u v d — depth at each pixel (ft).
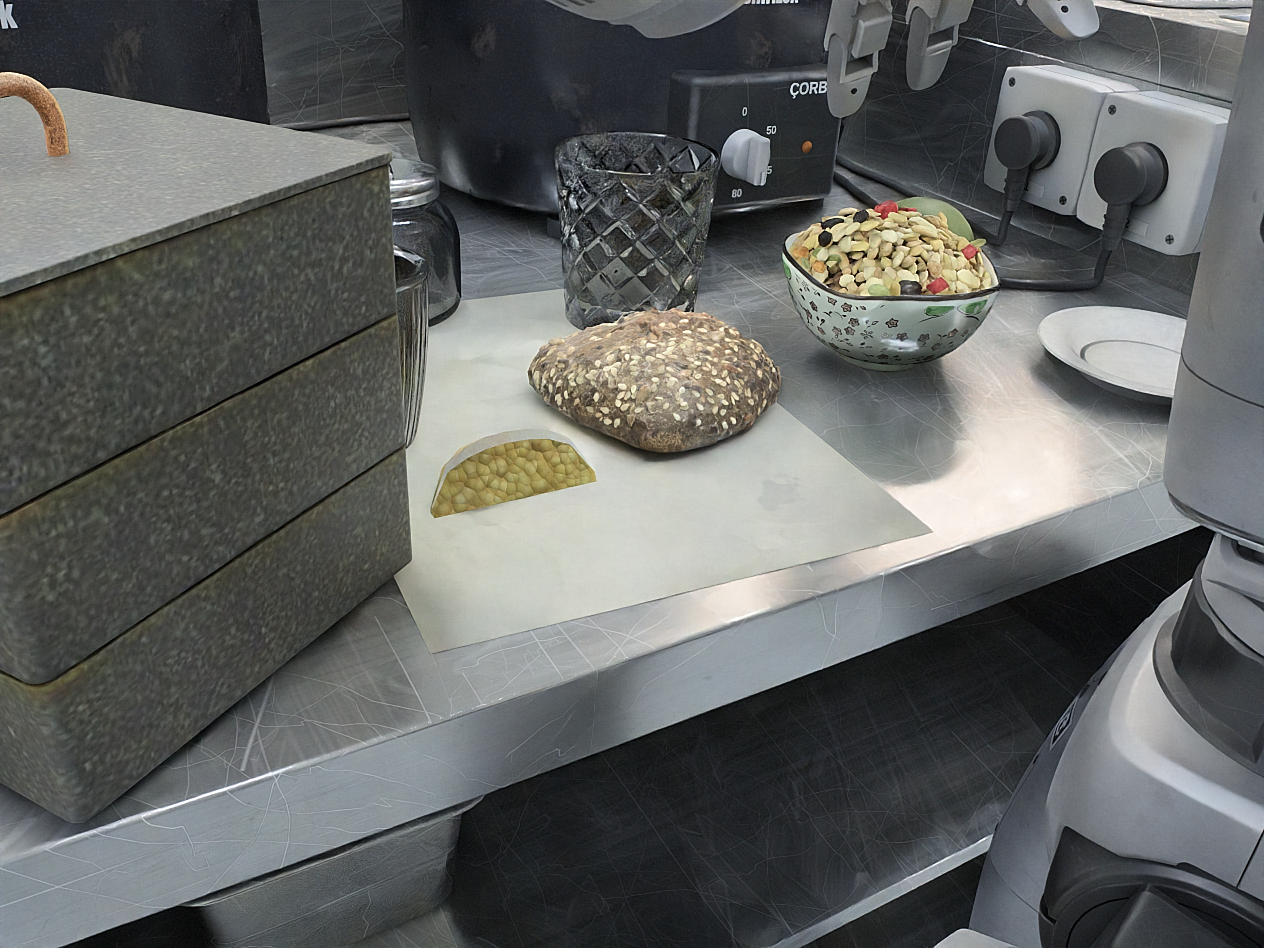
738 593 1.343
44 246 0.816
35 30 1.620
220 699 1.084
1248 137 0.733
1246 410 0.801
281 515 1.094
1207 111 2.144
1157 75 2.306
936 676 2.752
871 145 3.099
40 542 0.844
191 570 1.001
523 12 2.198
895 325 1.769
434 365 1.847
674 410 1.581
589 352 1.674
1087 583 2.767
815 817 2.335
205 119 1.169
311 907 1.887
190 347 0.928
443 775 1.167
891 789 2.415
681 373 1.611
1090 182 2.348
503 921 2.073
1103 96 2.288
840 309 1.793
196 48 1.850
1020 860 1.723
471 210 2.584
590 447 1.634
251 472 1.038
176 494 0.959
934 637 2.887
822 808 2.358
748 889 2.166
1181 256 2.351
